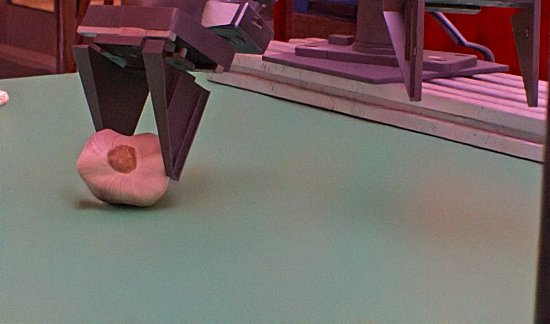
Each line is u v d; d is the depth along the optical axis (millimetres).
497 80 1444
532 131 1250
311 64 1480
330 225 1028
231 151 1274
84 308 832
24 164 1207
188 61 1050
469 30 3386
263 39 1140
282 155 1261
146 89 1120
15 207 1062
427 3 1045
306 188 1139
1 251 945
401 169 1214
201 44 1047
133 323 807
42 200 1085
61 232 995
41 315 817
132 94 1110
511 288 884
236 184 1149
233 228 1015
